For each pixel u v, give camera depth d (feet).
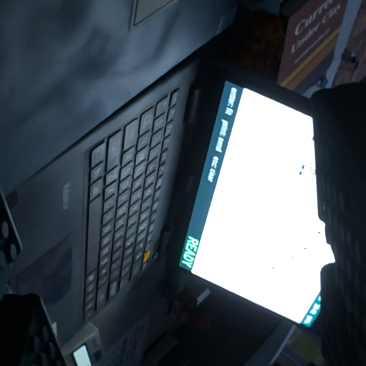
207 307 4.256
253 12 2.008
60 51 1.235
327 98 0.282
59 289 2.131
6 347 0.326
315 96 0.286
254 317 4.240
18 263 1.804
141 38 1.461
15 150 1.351
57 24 1.165
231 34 2.105
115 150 1.845
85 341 2.689
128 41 1.423
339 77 13.719
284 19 2.320
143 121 1.874
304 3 2.352
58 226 1.863
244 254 2.477
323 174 0.281
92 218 1.996
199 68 2.134
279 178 2.122
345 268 0.249
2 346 0.327
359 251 0.210
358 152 0.243
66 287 2.167
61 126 1.444
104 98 1.519
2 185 1.406
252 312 4.263
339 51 3.286
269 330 4.201
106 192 1.964
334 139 0.256
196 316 3.580
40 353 0.349
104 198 1.980
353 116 0.260
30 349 0.337
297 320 2.626
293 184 2.112
